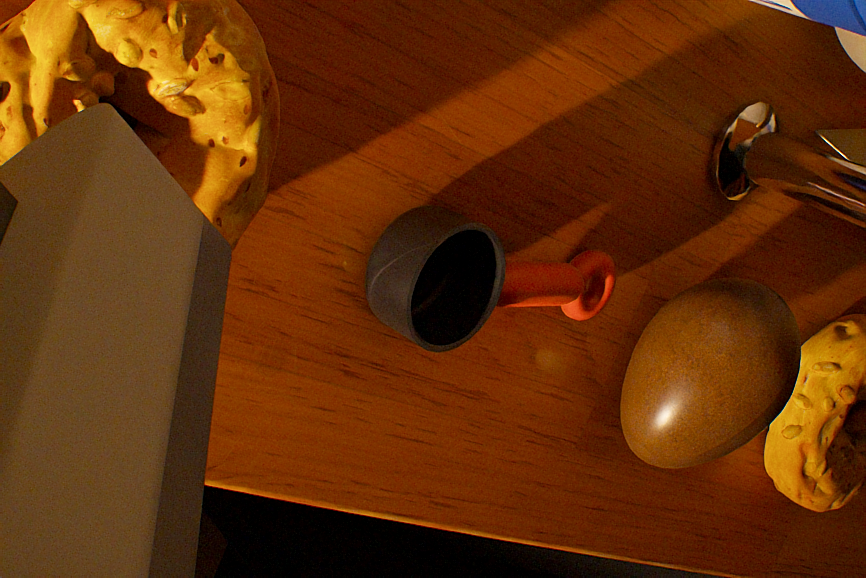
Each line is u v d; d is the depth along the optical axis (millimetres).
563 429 614
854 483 738
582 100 559
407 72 497
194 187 421
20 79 380
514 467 601
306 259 493
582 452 628
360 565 1319
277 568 1130
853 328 713
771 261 678
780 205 669
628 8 560
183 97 410
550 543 634
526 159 549
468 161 529
